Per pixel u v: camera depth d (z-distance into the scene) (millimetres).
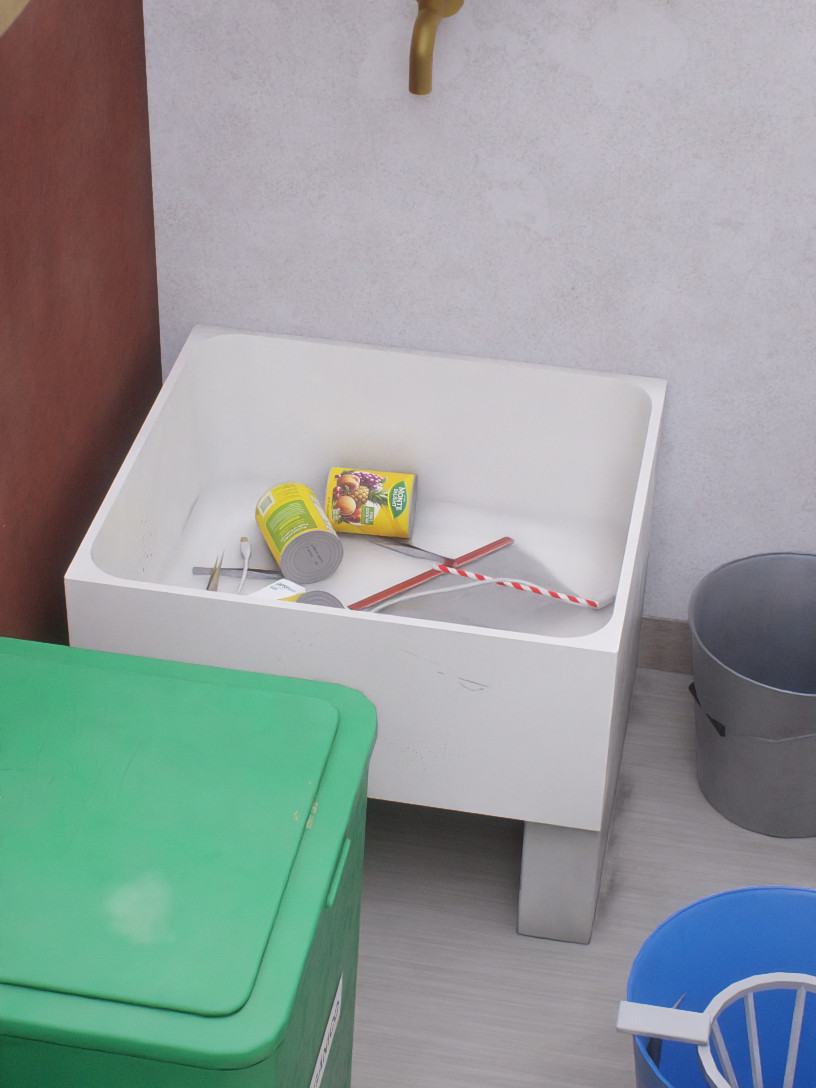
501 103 2392
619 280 2489
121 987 1539
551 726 2219
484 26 2345
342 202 2498
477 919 2445
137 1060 1526
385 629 2187
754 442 2579
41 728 1751
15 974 1546
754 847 2544
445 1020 2329
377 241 2518
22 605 2256
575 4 2313
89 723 1757
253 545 2647
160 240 2571
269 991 1547
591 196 2436
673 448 2604
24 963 1555
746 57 2311
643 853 2532
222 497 2713
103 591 2227
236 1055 1506
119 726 1755
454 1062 2284
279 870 1632
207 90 2449
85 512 2435
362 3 2356
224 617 2217
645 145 2389
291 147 2470
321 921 1667
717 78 2330
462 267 2517
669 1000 2120
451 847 2533
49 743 1737
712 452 2597
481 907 2459
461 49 2365
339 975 1823
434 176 2458
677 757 2663
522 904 2398
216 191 2520
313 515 2574
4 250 2066
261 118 2456
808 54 2297
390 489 2620
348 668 2225
